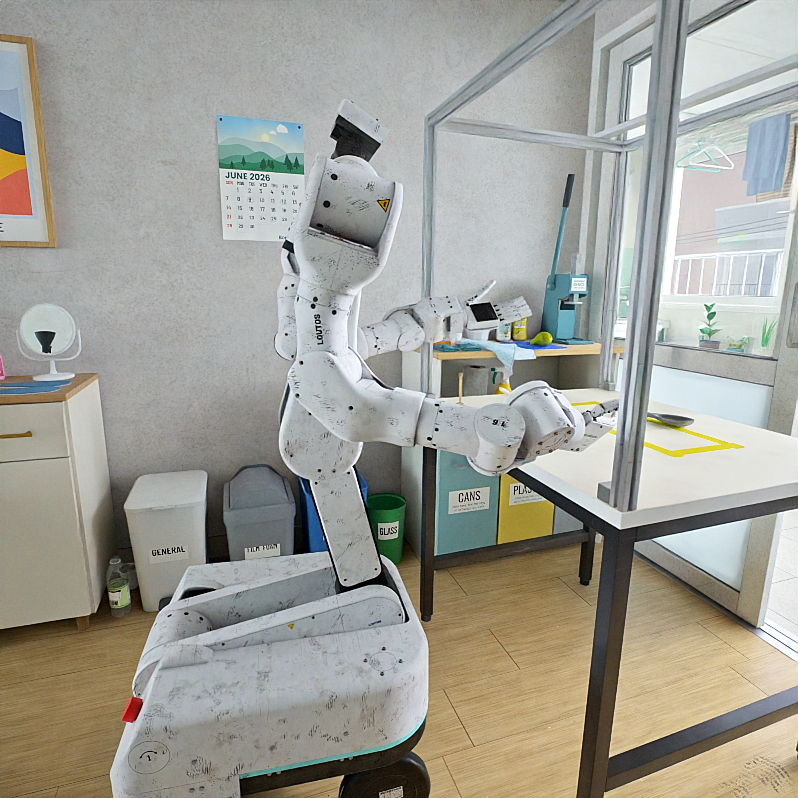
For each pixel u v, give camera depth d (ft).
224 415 6.457
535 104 6.980
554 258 6.969
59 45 5.181
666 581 6.294
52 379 5.314
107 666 4.774
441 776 3.729
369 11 6.070
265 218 6.146
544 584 6.217
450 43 6.450
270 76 5.868
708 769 3.785
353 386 2.473
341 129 3.062
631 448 2.473
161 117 5.601
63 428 4.720
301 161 6.150
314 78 6.023
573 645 5.141
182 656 3.096
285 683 2.985
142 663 3.219
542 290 7.589
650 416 4.384
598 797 2.978
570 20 2.703
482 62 6.630
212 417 6.414
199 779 2.830
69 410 4.777
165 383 6.157
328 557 4.406
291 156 6.102
